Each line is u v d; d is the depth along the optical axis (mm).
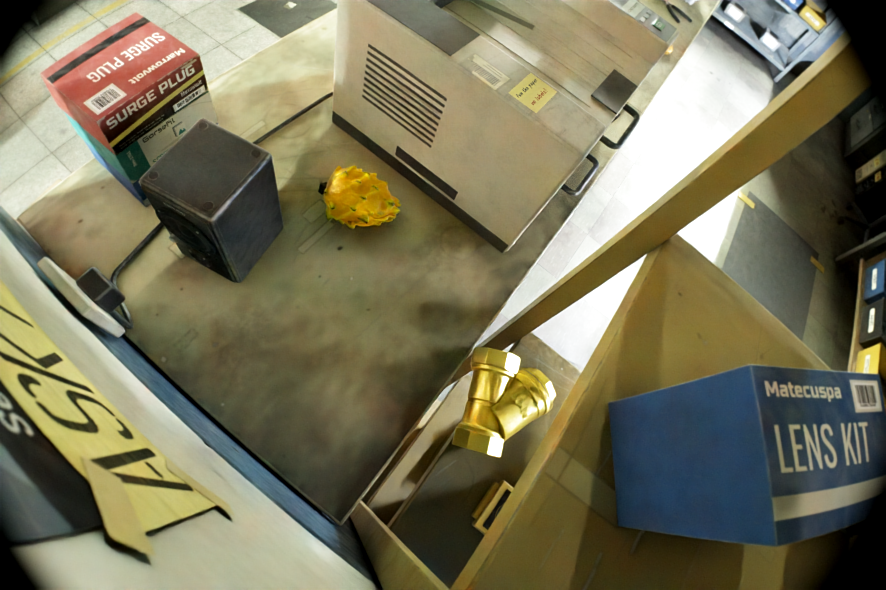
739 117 2654
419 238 666
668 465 253
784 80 3091
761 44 2959
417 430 1327
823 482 191
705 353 364
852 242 2496
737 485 202
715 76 2781
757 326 391
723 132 2531
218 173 445
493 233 665
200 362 528
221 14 1966
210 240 464
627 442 294
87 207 564
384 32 506
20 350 149
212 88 686
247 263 559
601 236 1958
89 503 100
